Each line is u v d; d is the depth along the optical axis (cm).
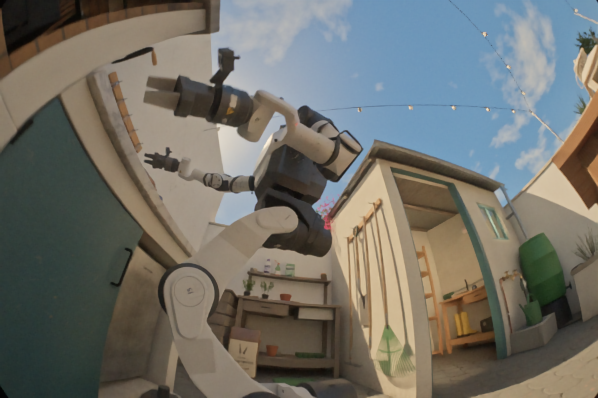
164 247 68.8
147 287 67.8
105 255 36.0
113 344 38.7
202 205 268.8
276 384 42.6
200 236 273.1
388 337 102.9
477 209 178.0
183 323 29.2
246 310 187.2
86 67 19.5
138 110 105.5
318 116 68.5
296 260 291.7
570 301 57.7
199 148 228.0
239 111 35.9
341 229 279.1
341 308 216.9
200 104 30.0
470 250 239.3
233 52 27.6
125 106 89.3
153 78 26.6
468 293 183.6
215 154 288.6
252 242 51.1
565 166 17.3
